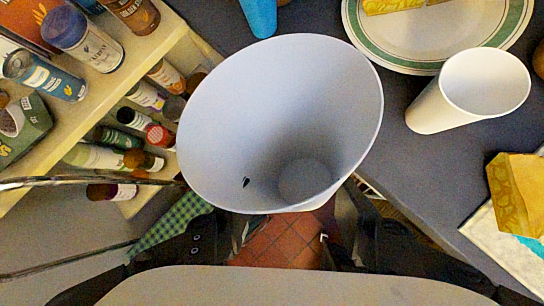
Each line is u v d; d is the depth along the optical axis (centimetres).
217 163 9.3
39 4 34.7
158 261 6.4
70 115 38.3
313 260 104.6
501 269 22.4
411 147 26.4
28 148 37.2
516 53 26.1
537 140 24.0
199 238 6.7
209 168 8.4
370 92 6.2
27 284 40.7
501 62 18.7
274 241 109.8
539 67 24.3
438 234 24.2
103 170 78.2
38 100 38.0
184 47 69.9
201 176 7.4
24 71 30.2
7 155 35.9
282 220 111.0
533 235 19.3
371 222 7.6
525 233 20.0
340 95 8.5
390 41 28.7
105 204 71.4
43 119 36.6
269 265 108.0
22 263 42.6
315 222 107.7
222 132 10.1
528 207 19.9
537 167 20.6
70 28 29.8
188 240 6.6
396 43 28.5
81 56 33.4
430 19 28.3
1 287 37.8
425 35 28.0
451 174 25.0
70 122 38.0
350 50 6.6
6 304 36.7
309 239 106.8
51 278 44.3
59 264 41.2
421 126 24.5
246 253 111.3
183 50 70.4
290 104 11.3
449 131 25.9
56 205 57.7
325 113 10.6
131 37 39.0
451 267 5.7
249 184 11.4
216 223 7.8
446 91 24.4
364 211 7.5
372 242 7.1
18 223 47.5
